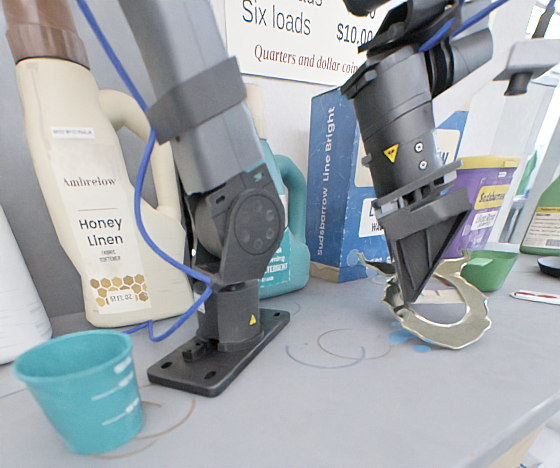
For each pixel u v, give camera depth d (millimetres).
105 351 219
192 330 368
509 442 212
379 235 509
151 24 176
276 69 449
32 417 234
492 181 568
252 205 233
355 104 287
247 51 421
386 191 303
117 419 192
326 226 502
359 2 250
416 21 234
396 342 316
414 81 257
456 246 616
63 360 210
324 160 468
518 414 213
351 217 467
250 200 231
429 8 232
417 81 258
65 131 275
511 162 563
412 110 264
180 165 239
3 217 285
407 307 329
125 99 301
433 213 266
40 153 280
